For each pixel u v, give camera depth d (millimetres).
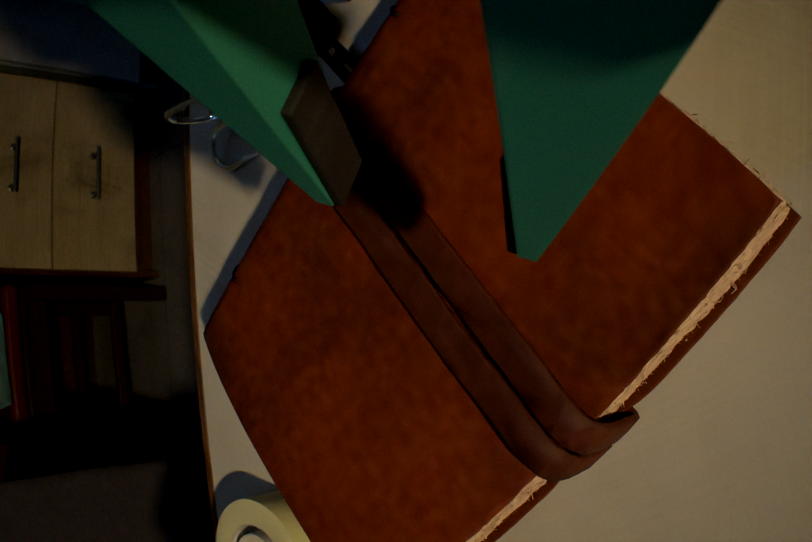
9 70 1449
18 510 754
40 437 1344
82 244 1529
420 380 191
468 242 183
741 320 165
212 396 305
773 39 158
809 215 153
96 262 1553
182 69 87
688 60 174
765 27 159
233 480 295
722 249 138
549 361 168
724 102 168
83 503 827
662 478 177
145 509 877
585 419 160
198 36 76
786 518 152
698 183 141
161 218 1706
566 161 77
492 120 178
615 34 51
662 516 176
